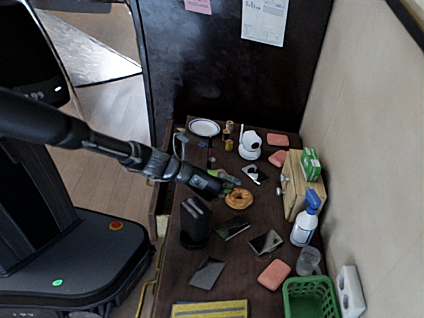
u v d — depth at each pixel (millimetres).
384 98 769
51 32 2020
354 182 898
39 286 1257
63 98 922
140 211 1839
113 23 2982
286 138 1388
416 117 640
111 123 2199
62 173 1844
